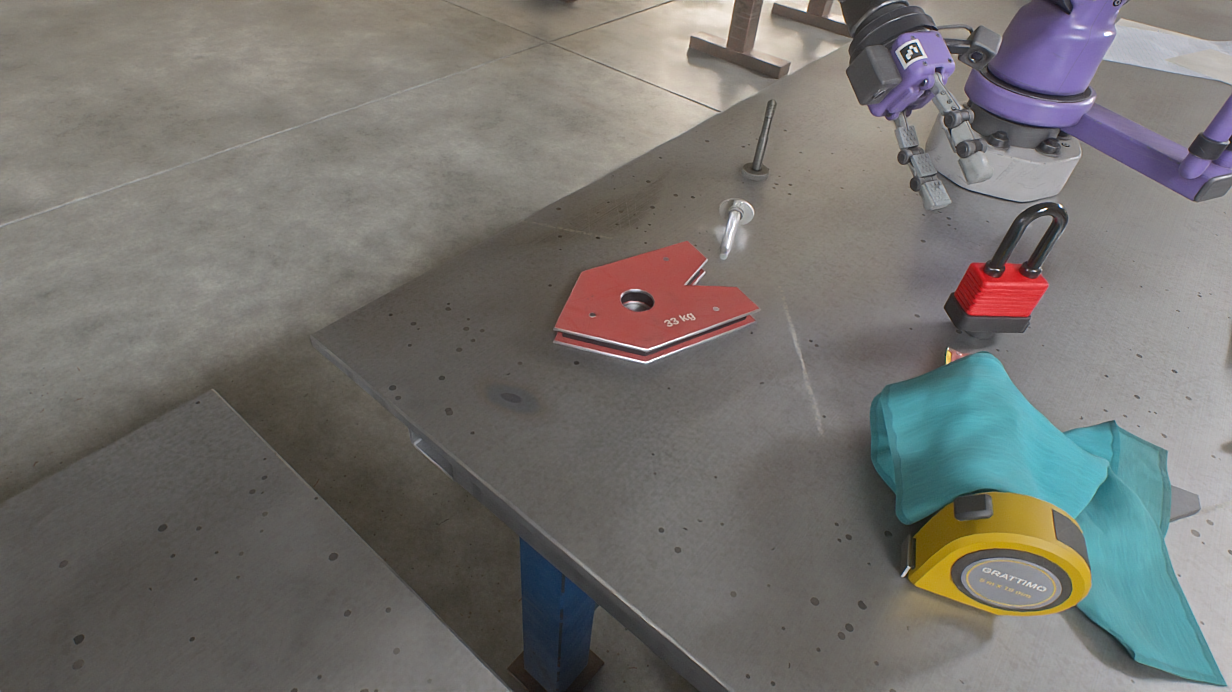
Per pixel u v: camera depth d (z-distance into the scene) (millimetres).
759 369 497
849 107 855
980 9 1214
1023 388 503
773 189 690
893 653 350
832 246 622
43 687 310
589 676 1153
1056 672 349
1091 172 771
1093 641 363
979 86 689
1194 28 1226
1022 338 545
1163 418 490
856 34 573
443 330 502
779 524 402
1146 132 644
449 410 447
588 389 470
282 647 330
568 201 645
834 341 525
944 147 728
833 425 462
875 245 628
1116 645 362
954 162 720
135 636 329
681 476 422
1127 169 784
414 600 352
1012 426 383
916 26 531
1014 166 685
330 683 320
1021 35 660
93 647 324
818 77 920
